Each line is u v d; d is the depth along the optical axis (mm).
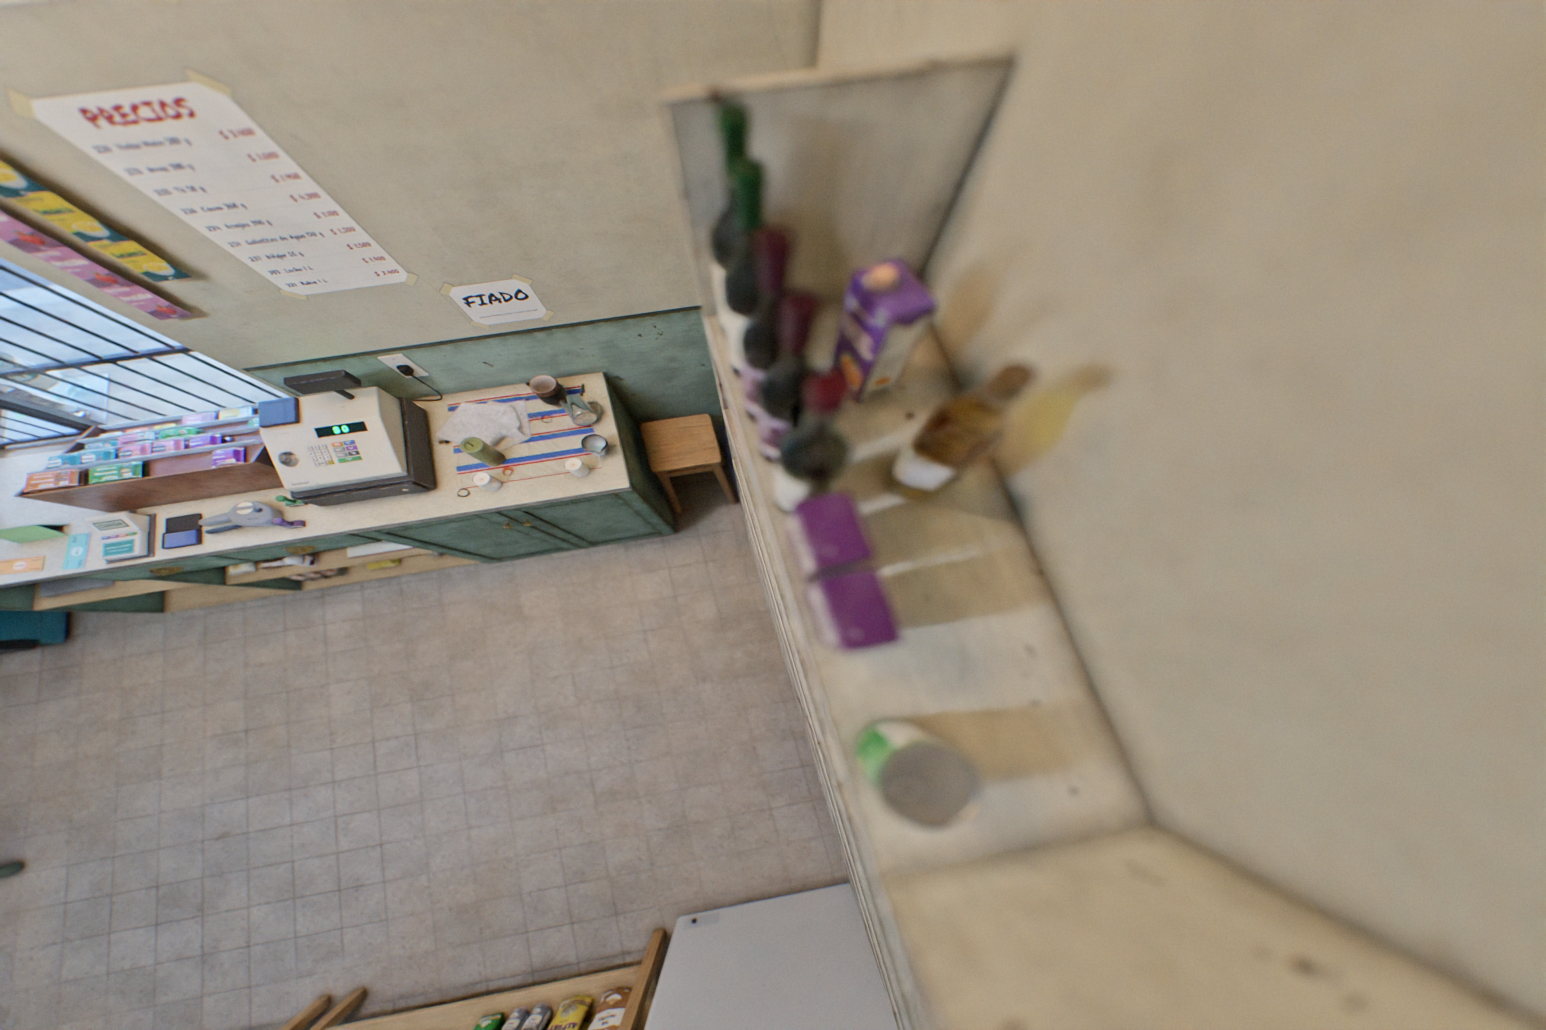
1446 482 242
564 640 2285
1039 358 498
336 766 2140
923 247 626
